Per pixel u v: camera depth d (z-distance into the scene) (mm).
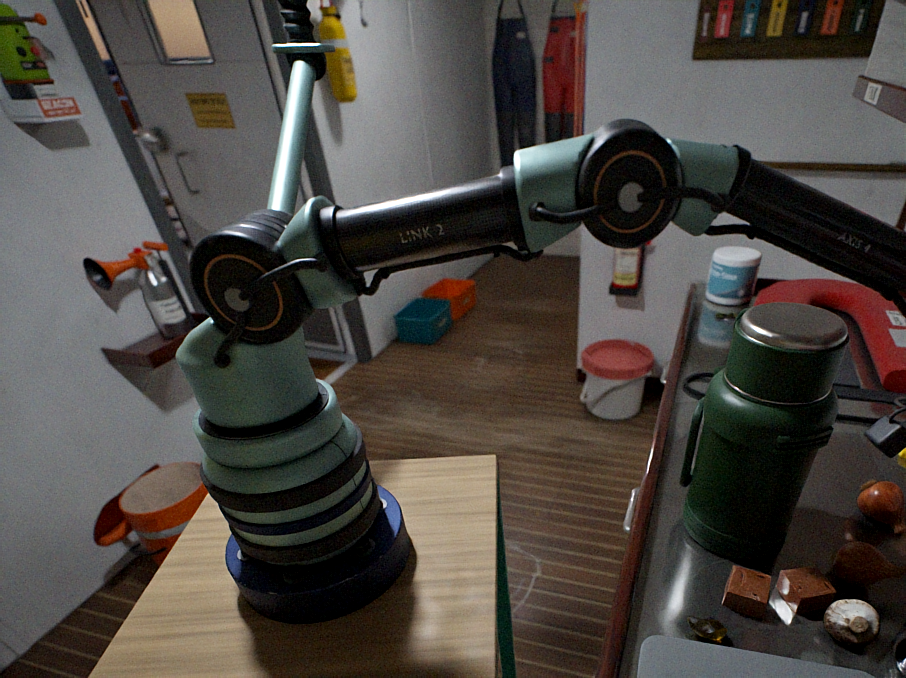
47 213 1436
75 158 1475
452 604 529
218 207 2708
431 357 3014
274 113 2296
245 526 458
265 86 2237
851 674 487
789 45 1735
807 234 341
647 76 1898
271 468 431
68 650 1573
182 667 481
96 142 1517
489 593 538
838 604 533
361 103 2562
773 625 551
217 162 2547
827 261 368
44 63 1293
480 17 3539
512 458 2259
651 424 2441
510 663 1014
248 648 495
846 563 568
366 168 2683
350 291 377
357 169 2618
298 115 599
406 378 2827
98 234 1564
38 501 1537
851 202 1968
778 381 482
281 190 558
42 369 1489
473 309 3557
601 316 2510
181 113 2454
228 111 2365
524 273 4105
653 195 303
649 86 1914
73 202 1489
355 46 2454
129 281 1672
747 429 510
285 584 492
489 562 571
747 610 559
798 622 553
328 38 2191
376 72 2627
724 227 355
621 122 320
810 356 461
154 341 1724
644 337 2518
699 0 1736
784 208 330
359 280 378
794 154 1924
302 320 371
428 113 3139
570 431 2409
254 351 384
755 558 608
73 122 1456
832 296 1161
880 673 507
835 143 1873
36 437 1504
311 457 443
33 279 1432
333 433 457
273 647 495
